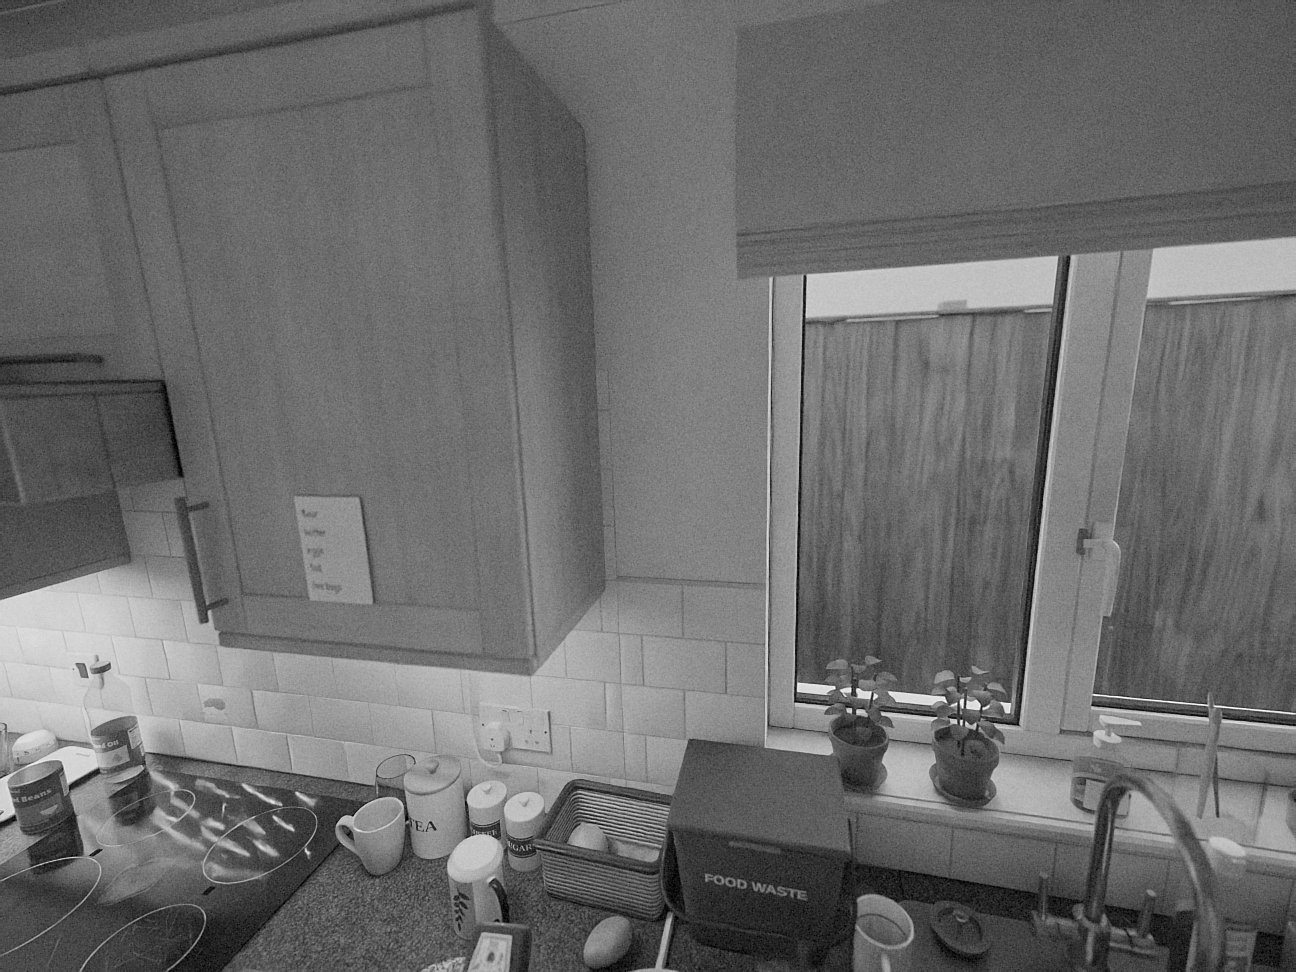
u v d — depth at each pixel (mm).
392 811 1077
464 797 1201
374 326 687
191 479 794
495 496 689
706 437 937
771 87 771
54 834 1149
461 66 598
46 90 721
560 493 811
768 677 1218
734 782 908
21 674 1452
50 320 801
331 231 675
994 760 934
